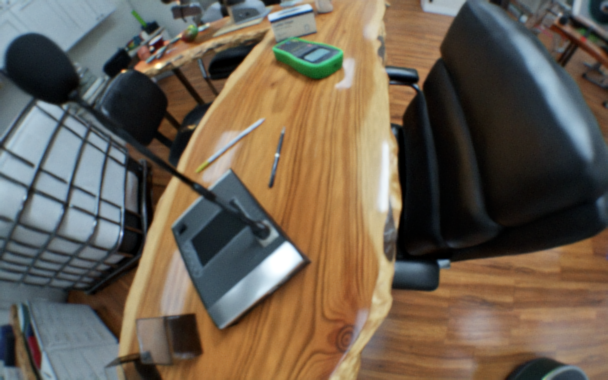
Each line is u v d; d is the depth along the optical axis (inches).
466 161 11.26
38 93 2.30
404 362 29.25
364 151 13.83
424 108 18.72
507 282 29.46
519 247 8.00
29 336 17.79
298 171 14.25
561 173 4.26
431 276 12.38
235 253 10.61
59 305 33.31
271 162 15.03
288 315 10.72
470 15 8.82
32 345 15.73
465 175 11.12
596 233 3.76
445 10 72.51
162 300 12.46
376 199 12.36
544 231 6.31
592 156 3.13
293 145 15.24
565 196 4.33
